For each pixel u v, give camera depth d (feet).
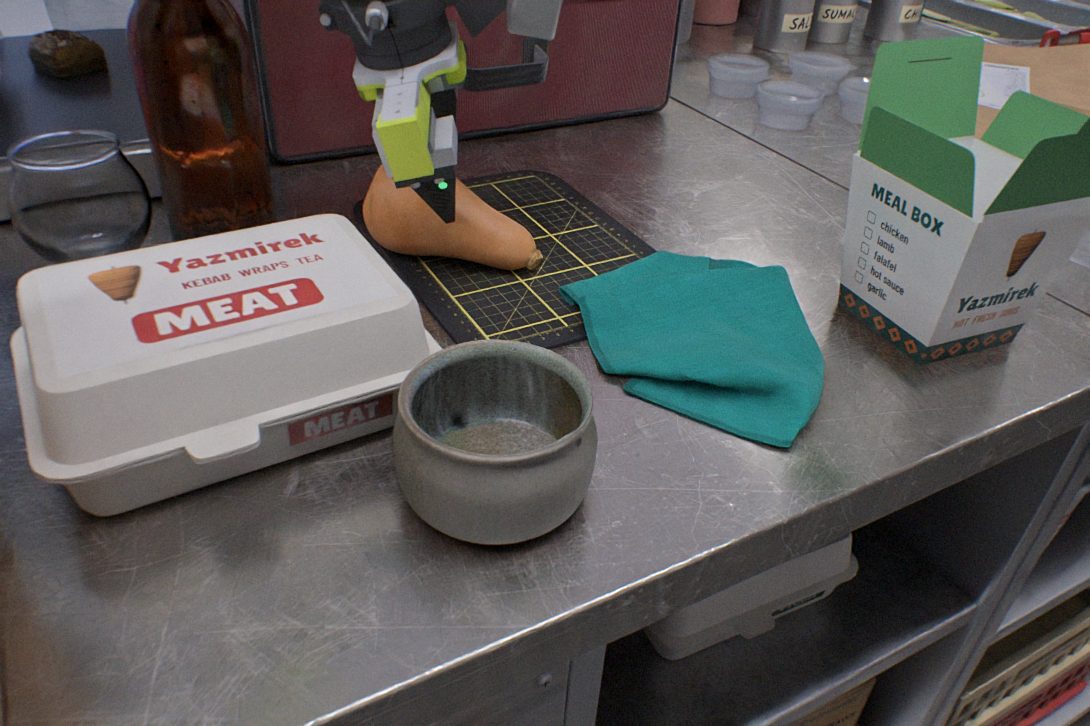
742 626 1.977
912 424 1.499
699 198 2.252
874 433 1.473
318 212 2.072
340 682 1.027
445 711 1.102
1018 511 2.050
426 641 1.081
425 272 1.837
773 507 1.311
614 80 2.634
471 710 1.208
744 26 3.824
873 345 1.704
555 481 1.144
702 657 2.048
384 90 1.575
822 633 2.123
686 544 1.239
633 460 1.384
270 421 1.231
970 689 2.831
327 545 1.204
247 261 1.374
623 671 2.006
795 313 1.650
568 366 1.280
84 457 1.130
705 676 2.005
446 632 1.094
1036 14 4.601
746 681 2.000
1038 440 1.627
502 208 2.119
